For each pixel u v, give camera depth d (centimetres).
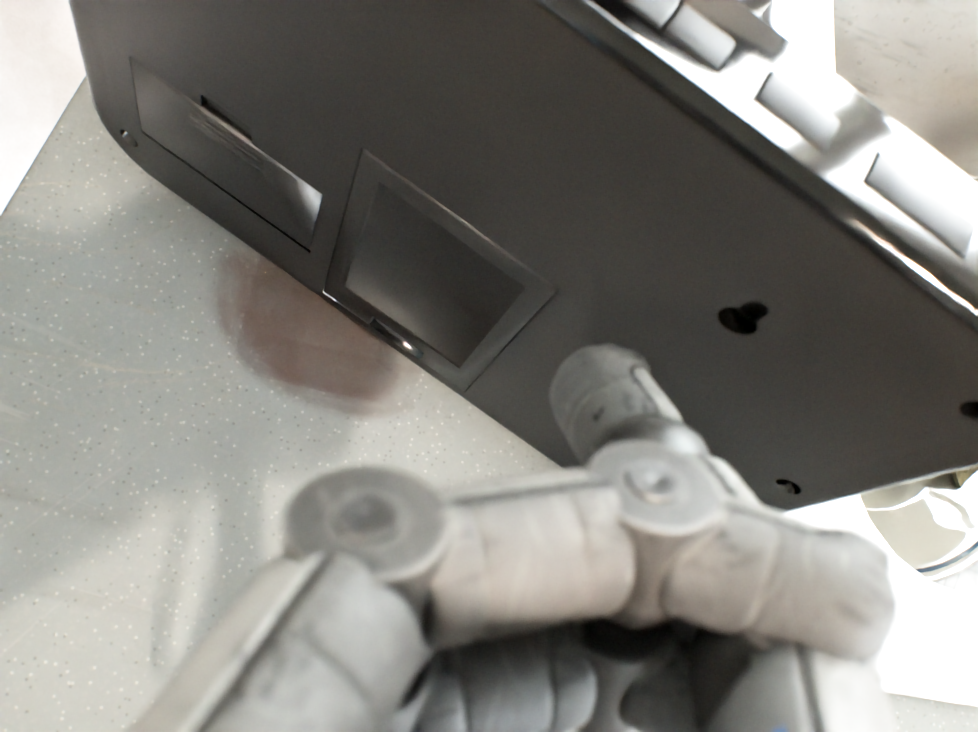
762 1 32.8
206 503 24.3
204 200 25.9
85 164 26.5
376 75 16.8
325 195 21.7
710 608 9.2
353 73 17.1
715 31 13.7
